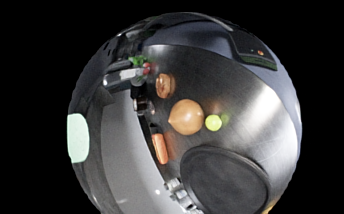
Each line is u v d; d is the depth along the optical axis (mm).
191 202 385
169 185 445
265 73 445
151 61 364
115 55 3793
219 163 175
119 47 3309
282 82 254
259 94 84
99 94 468
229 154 128
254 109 98
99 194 126
